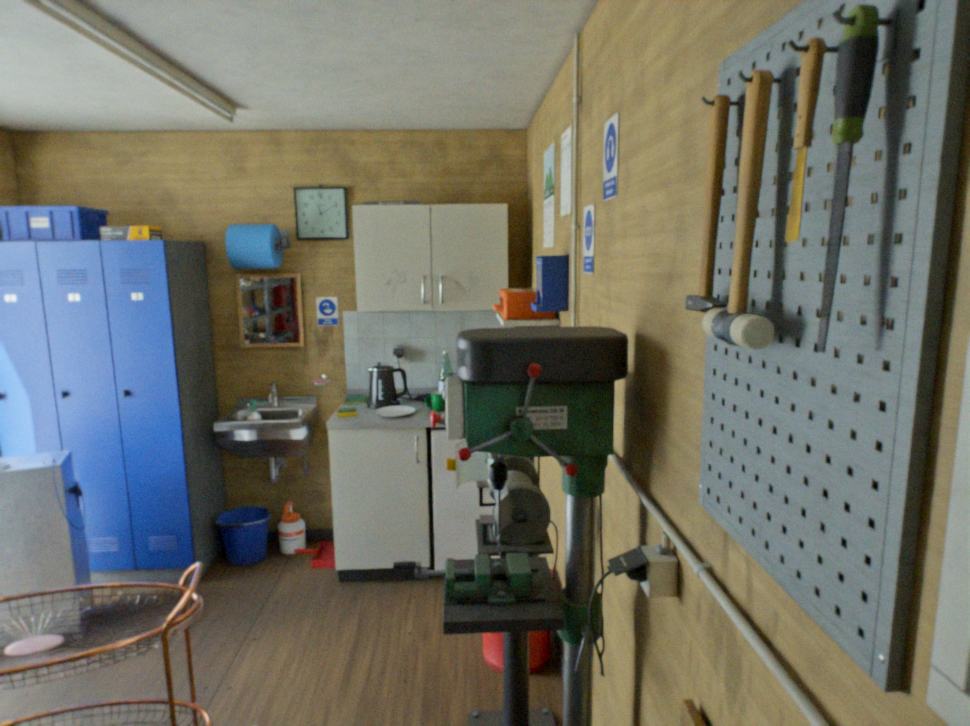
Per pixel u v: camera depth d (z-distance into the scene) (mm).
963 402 492
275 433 3352
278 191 3511
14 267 3026
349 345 3660
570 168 2207
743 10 879
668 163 1200
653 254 1303
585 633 1416
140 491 3237
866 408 603
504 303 2524
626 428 1540
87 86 2544
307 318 3634
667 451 1238
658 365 1284
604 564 1808
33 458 2829
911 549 562
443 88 2640
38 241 3032
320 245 3569
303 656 2733
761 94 734
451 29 1954
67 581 2826
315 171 3502
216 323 3616
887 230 569
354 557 3272
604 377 1304
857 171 610
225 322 3618
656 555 1201
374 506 3231
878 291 583
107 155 3440
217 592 3266
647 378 1361
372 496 3221
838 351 674
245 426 3337
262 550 3602
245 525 3480
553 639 2809
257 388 3689
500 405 1345
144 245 3036
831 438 661
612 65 1608
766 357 798
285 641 2841
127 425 3177
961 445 495
